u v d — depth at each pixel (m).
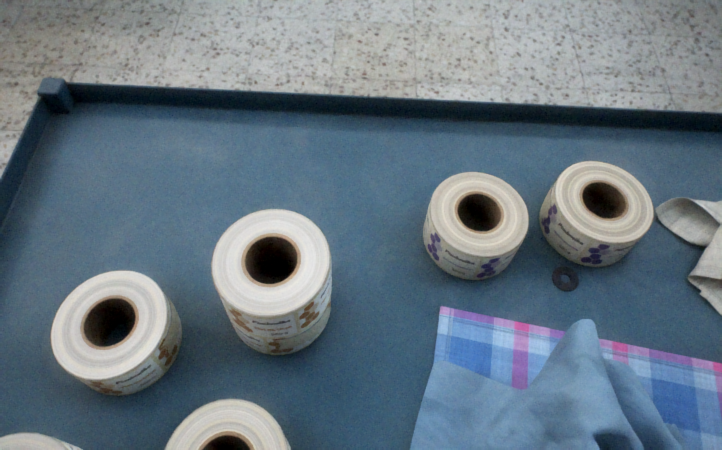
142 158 0.563
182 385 0.443
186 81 1.815
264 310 0.380
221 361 0.454
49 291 0.483
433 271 0.502
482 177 0.502
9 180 0.525
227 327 0.469
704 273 0.492
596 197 0.522
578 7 2.064
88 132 0.580
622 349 0.464
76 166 0.556
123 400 0.435
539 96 1.814
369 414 0.434
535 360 0.457
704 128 0.598
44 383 0.441
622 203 0.497
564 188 0.498
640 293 0.495
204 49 1.898
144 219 0.524
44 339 0.460
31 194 0.537
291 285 0.391
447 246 0.468
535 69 1.881
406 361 0.457
